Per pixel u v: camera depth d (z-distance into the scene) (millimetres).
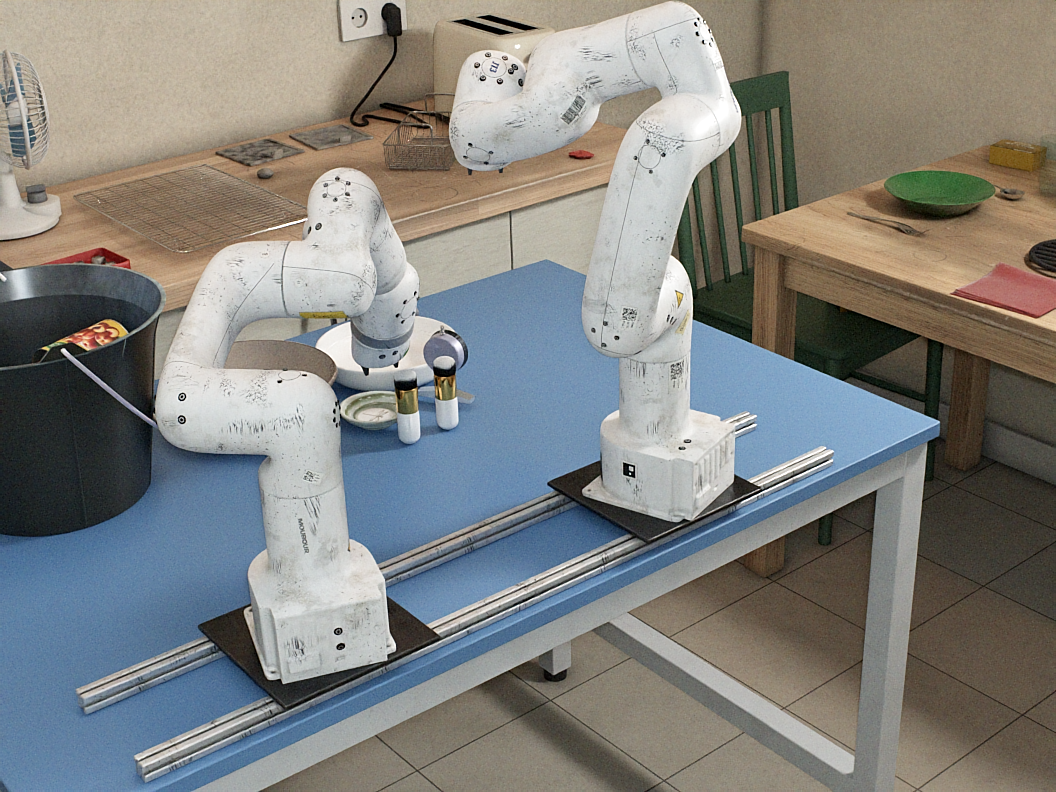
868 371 3797
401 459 1905
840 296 2754
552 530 1737
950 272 2601
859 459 1868
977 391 3429
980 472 3500
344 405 2004
